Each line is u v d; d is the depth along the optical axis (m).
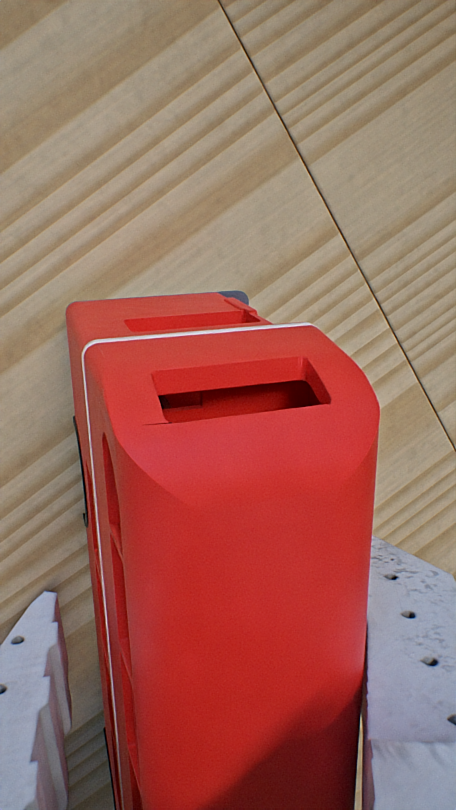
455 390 0.141
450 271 0.131
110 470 0.075
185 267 0.116
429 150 0.122
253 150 0.113
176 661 0.071
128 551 0.069
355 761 0.086
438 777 0.056
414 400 0.139
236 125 0.111
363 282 0.127
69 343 0.105
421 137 0.121
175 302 0.104
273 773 0.079
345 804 0.086
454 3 0.115
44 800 0.075
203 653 0.071
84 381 0.081
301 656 0.075
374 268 0.127
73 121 0.104
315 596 0.073
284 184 0.117
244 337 0.082
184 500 0.065
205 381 0.075
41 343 0.113
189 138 0.110
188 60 0.106
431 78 0.118
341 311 0.127
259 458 0.067
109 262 0.112
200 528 0.066
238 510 0.066
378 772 0.057
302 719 0.078
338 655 0.076
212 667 0.072
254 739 0.077
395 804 0.054
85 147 0.106
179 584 0.068
